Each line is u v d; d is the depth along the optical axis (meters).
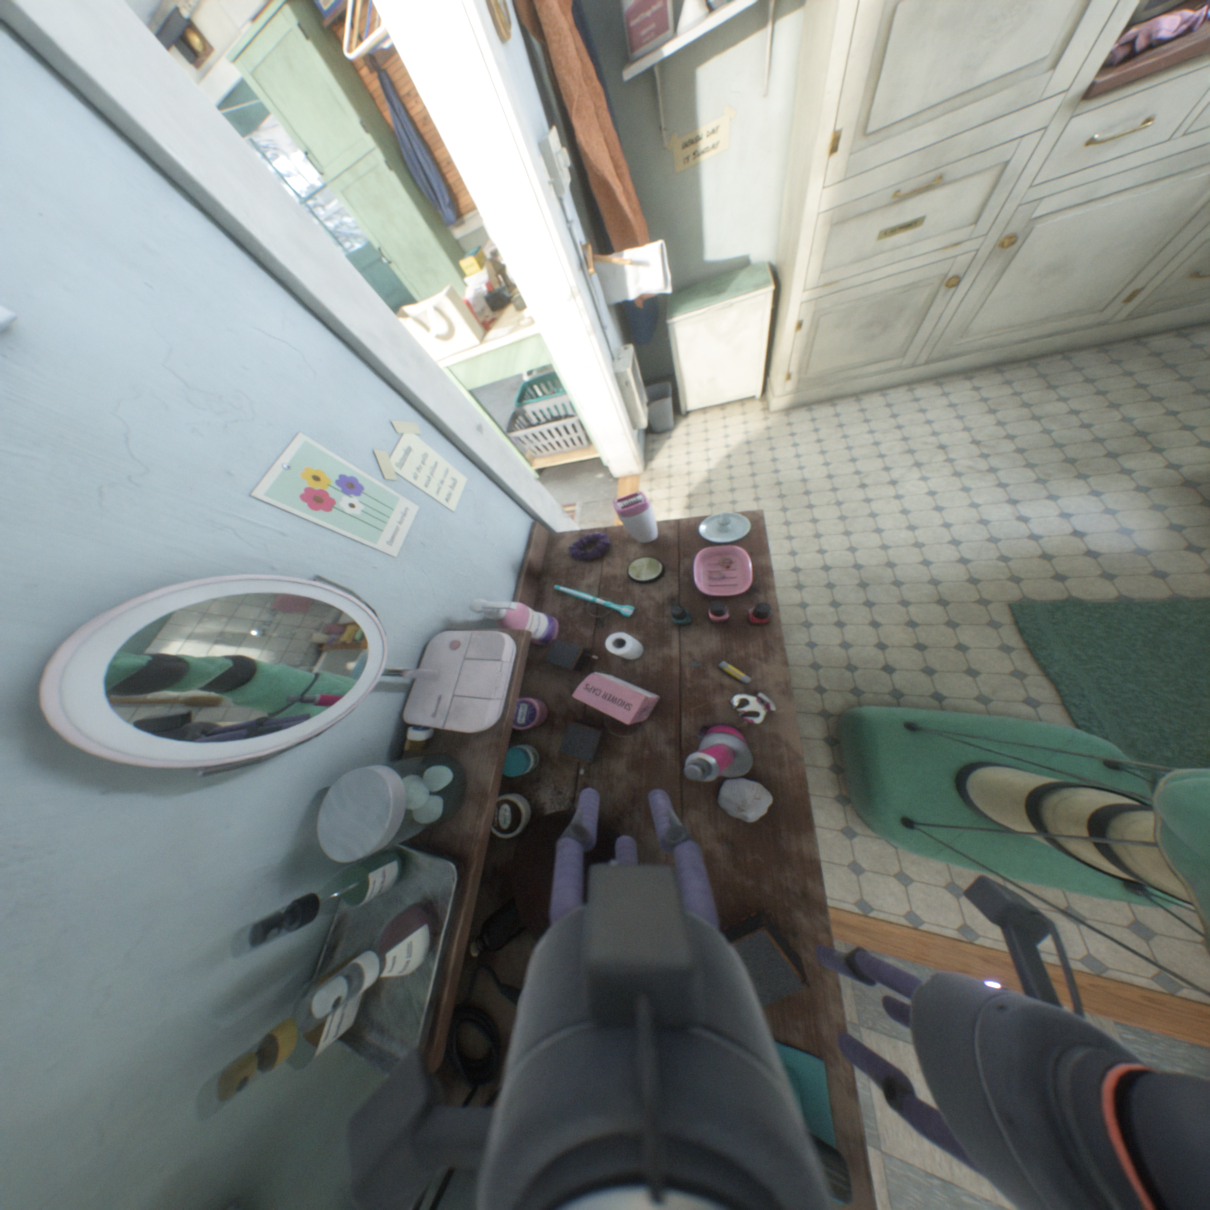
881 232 1.101
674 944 0.093
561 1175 0.072
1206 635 0.886
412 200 2.556
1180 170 0.933
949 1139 0.160
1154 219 1.027
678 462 1.856
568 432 1.914
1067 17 0.743
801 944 0.349
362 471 0.380
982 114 0.869
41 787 0.192
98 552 0.215
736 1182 0.070
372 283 3.425
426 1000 0.267
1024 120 0.873
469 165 0.812
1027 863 0.710
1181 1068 0.641
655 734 0.493
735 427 1.836
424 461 0.463
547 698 0.579
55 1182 0.188
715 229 1.405
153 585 0.235
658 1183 0.067
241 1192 0.255
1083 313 1.278
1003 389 1.414
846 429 1.585
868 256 1.162
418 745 0.379
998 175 0.968
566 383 1.515
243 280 0.293
